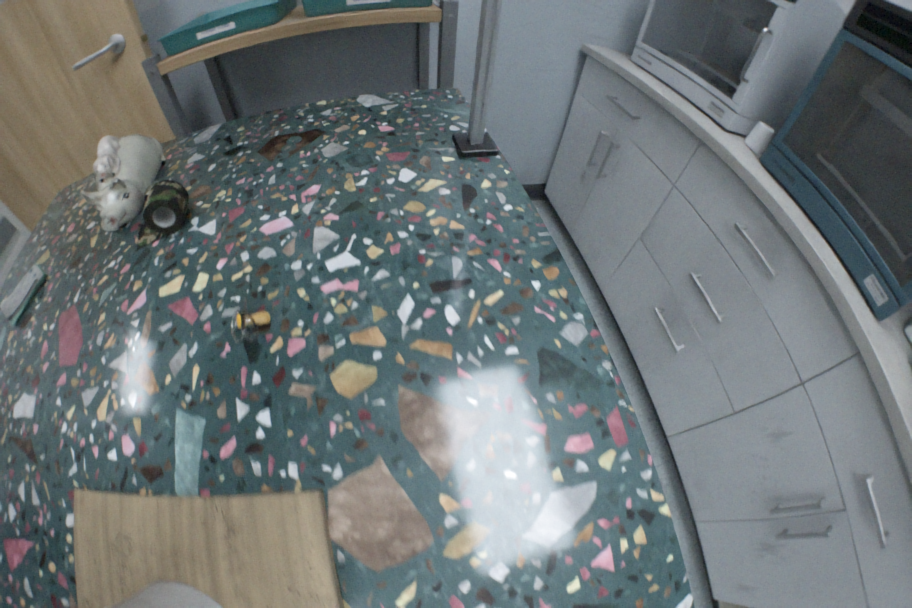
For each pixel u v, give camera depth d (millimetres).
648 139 774
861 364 293
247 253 342
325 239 357
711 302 653
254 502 199
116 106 528
